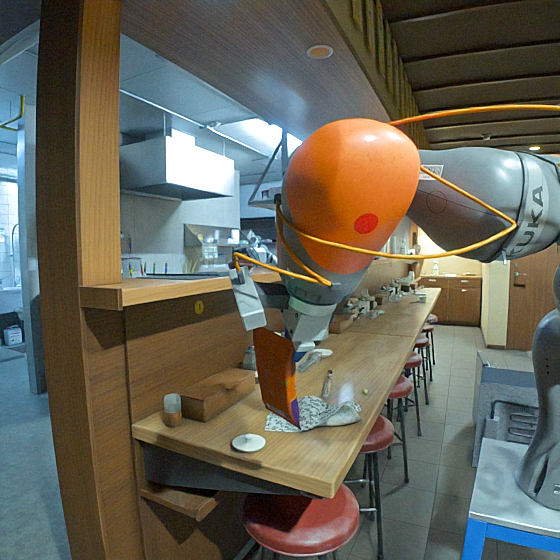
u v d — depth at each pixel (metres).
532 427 1.883
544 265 4.322
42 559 1.394
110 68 0.835
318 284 0.404
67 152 0.767
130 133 4.131
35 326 3.279
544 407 0.764
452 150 0.419
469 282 6.048
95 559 0.851
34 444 2.374
